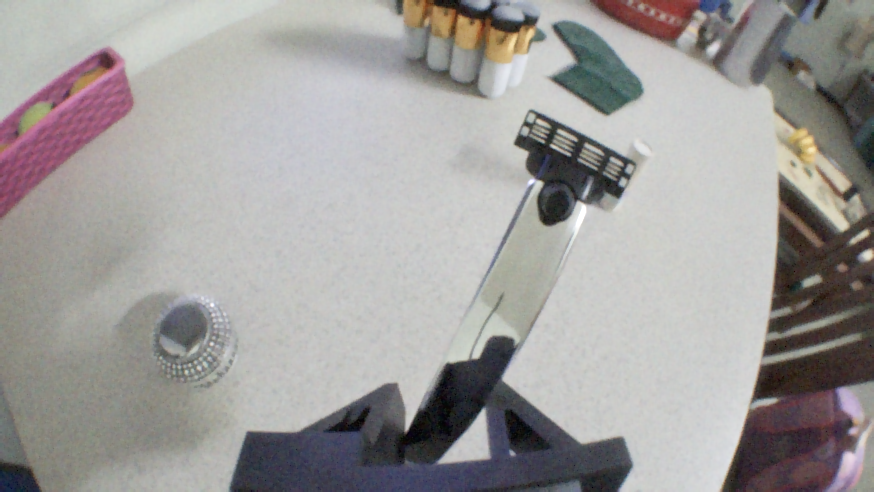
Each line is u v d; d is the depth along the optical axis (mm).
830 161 1089
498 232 284
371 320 240
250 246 259
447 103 363
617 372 234
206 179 288
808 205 829
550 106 381
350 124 334
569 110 382
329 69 383
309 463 76
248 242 260
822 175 990
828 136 2397
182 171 292
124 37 346
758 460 781
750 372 238
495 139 340
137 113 334
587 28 516
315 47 410
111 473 164
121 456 171
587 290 265
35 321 202
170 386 201
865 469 790
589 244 287
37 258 230
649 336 249
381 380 220
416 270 261
